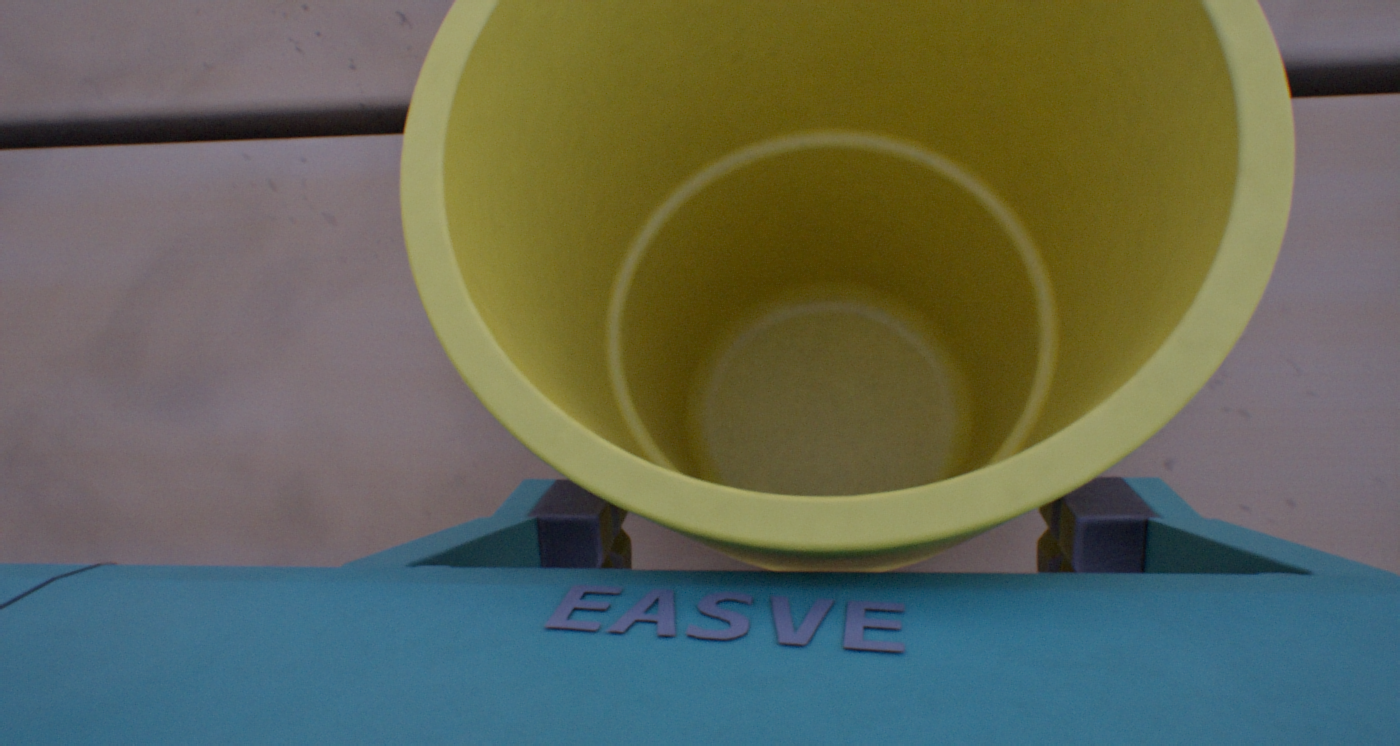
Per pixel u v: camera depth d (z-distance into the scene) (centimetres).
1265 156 7.5
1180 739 5.4
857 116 13.6
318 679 6.5
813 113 13.6
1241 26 7.9
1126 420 7.0
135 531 19.8
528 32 9.7
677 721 5.8
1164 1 8.5
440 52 9.0
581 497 12.2
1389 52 19.4
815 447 17.8
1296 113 19.2
